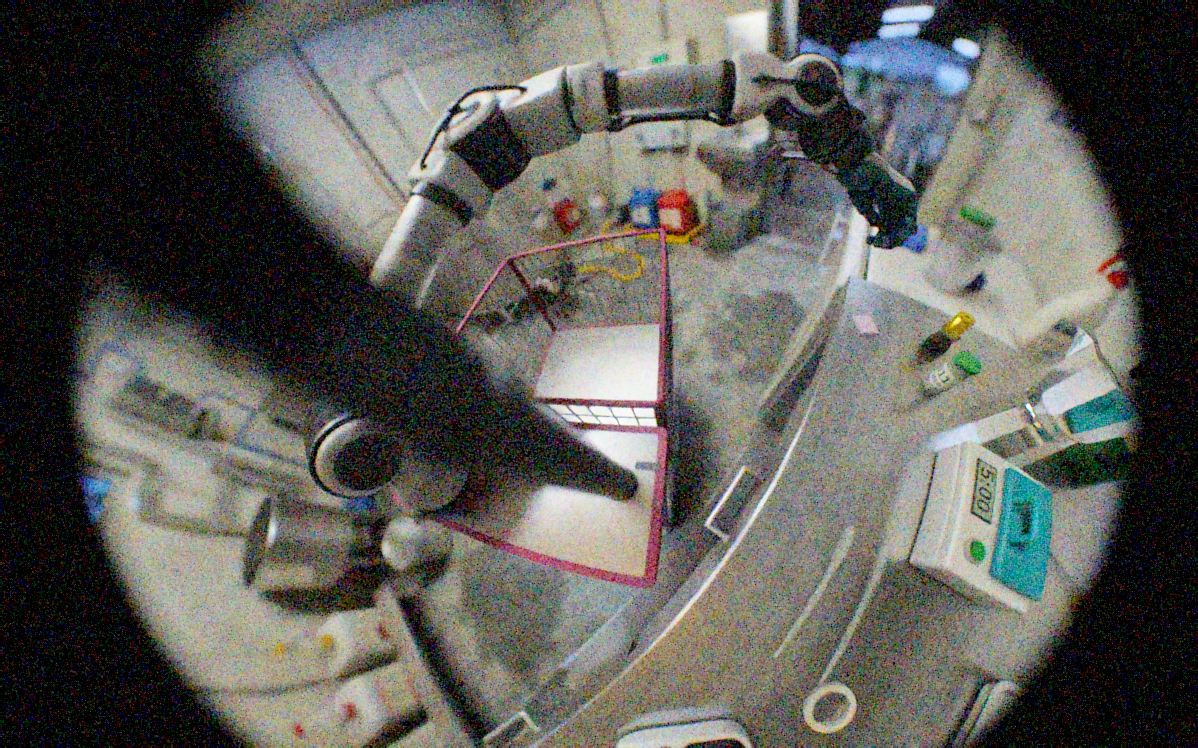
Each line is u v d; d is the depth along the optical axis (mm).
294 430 1357
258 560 526
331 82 738
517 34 1249
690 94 168
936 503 141
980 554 81
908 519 155
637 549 255
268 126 626
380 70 896
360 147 1150
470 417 61
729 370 1265
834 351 285
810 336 564
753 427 973
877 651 101
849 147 154
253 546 542
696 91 164
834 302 449
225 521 518
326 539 711
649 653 163
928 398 206
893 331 269
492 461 76
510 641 755
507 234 1370
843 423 234
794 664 122
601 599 814
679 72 154
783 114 162
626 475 249
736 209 1703
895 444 199
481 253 1355
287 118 685
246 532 585
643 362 818
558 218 2701
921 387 216
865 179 170
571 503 305
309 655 422
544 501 315
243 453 834
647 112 197
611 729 120
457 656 724
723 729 96
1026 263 251
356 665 474
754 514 216
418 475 257
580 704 146
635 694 140
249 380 1176
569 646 716
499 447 70
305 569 574
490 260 1414
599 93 175
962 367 156
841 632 125
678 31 862
